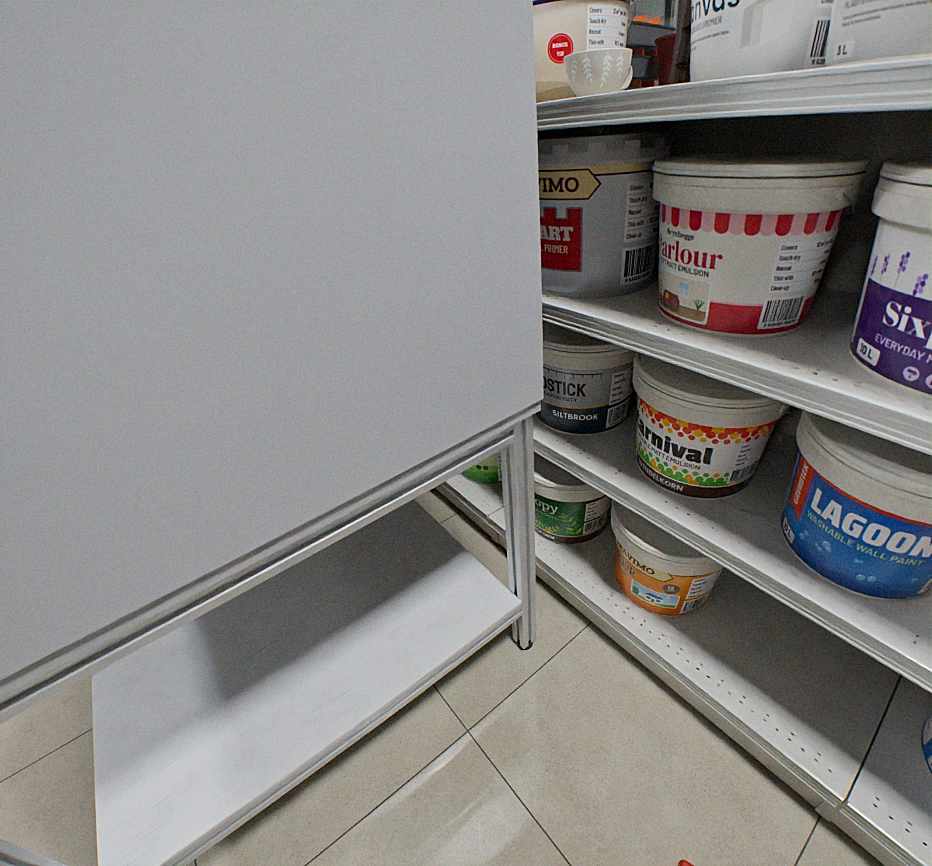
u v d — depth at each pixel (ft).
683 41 2.420
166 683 2.972
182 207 1.169
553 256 2.854
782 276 1.991
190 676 3.010
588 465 3.260
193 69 1.062
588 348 3.063
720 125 2.847
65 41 0.900
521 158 1.786
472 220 1.762
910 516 1.742
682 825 2.616
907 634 1.933
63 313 1.091
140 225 1.125
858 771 2.417
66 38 0.899
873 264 1.737
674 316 2.409
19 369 1.073
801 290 2.052
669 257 2.301
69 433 1.196
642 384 2.724
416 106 1.450
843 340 2.094
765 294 2.050
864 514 1.920
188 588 1.623
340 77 1.277
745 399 2.321
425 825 2.767
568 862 2.532
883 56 1.294
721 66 1.971
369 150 1.417
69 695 3.668
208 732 2.678
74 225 1.039
